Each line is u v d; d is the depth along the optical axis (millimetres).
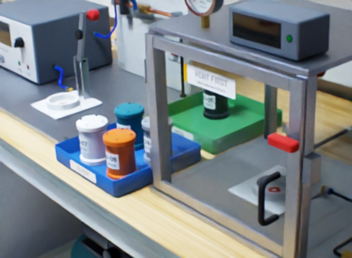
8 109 1535
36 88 1657
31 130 1447
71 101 1549
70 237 2481
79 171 1235
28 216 2321
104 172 1245
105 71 1754
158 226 1074
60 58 1692
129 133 1202
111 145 1179
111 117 1466
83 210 1233
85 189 1196
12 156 1431
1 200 2225
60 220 2425
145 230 1064
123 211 1121
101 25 1747
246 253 994
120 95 1588
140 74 1704
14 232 2299
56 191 1303
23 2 1839
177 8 1509
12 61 1752
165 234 1052
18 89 1657
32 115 1495
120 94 1594
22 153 1349
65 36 1682
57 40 1669
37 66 1654
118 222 1113
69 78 1707
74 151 1328
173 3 1515
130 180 1170
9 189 2235
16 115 1499
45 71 1673
